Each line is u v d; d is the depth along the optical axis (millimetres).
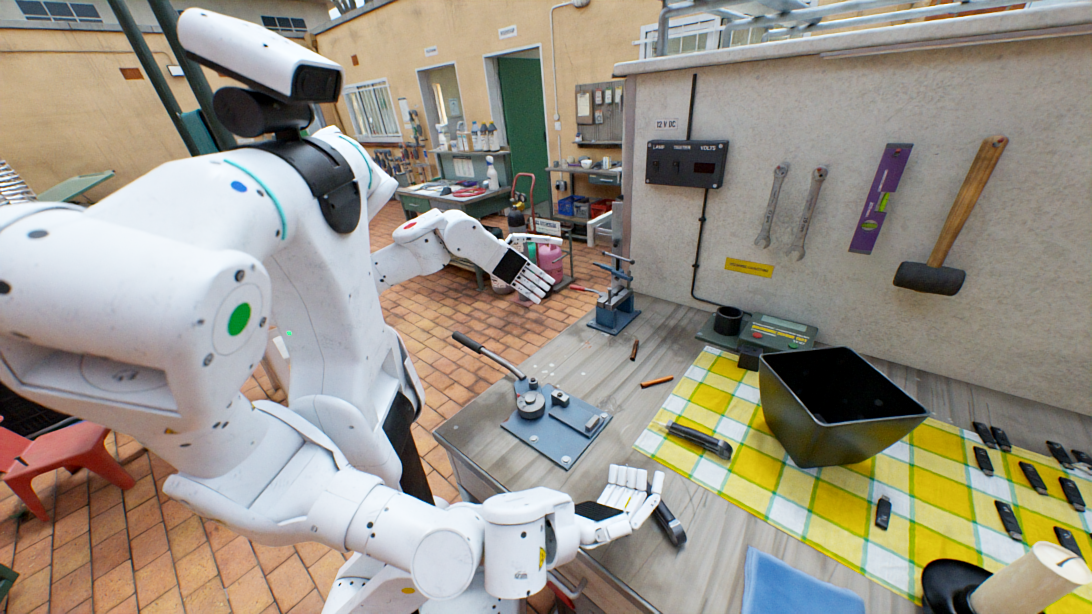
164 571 1474
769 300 1056
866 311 915
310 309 479
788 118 844
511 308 3127
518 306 3148
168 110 1789
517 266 843
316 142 459
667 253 1199
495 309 3134
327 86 416
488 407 898
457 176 3823
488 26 4328
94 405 279
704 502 653
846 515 612
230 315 286
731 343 1023
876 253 851
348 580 1058
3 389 2005
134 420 296
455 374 2421
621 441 781
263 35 363
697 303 1210
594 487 694
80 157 5362
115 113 5496
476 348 1036
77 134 5284
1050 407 768
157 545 1570
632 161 1131
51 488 1868
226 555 1513
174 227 279
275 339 2184
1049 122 619
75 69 5115
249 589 1395
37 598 1418
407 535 425
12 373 260
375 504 441
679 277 1210
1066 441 697
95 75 5260
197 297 252
